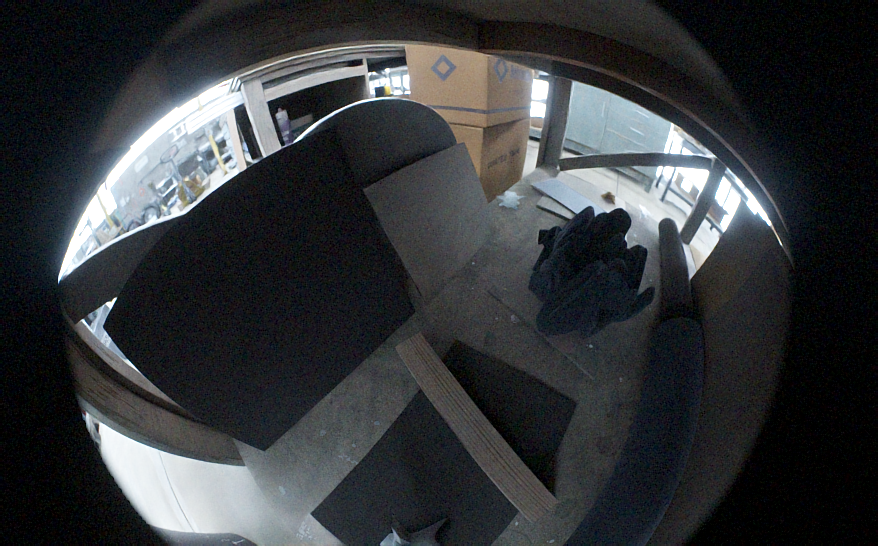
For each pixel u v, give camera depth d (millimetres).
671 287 414
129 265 106
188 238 175
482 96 640
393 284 457
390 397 413
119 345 88
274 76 434
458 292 562
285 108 901
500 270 599
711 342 234
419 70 678
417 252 498
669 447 142
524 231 699
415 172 460
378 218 422
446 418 346
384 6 153
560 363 424
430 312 532
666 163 535
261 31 86
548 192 824
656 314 454
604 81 484
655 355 315
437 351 470
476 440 317
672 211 1227
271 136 585
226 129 1066
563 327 392
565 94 718
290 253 294
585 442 306
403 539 183
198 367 211
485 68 539
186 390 192
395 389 423
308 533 210
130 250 103
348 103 878
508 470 276
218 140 3448
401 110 348
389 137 380
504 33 263
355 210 349
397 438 351
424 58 619
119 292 94
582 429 325
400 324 507
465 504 263
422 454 330
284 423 348
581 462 281
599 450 286
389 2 149
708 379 194
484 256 635
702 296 349
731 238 206
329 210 318
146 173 2104
